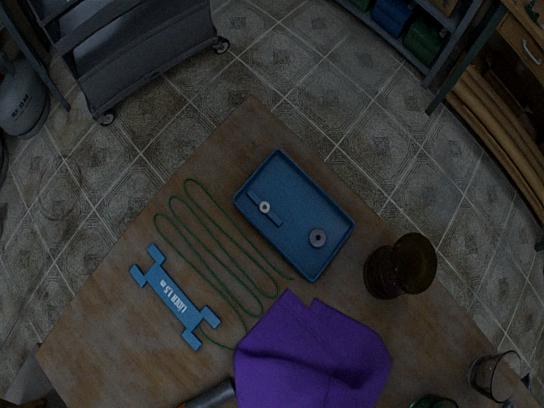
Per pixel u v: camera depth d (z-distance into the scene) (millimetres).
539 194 1281
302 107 1558
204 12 1292
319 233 509
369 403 422
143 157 1455
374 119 1565
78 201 1381
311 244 505
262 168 534
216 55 1620
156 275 482
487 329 1307
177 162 1455
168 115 1516
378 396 430
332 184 543
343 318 485
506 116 1382
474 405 444
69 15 1072
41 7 816
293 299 489
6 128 1248
